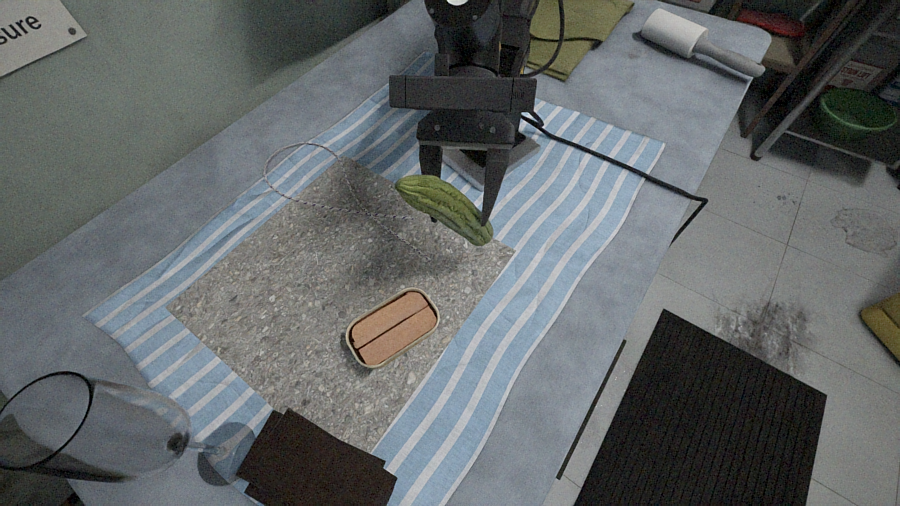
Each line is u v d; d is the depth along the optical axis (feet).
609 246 1.728
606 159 1.987
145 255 1.776
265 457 1.227
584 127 2.138
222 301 1.633
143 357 1.515
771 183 5.512
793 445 3.756
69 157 1.878
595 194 1.884
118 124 1.974
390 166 2.027
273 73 2.536
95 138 1.924
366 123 2.210
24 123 1.693
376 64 2.522
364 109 2.276
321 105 2.315
